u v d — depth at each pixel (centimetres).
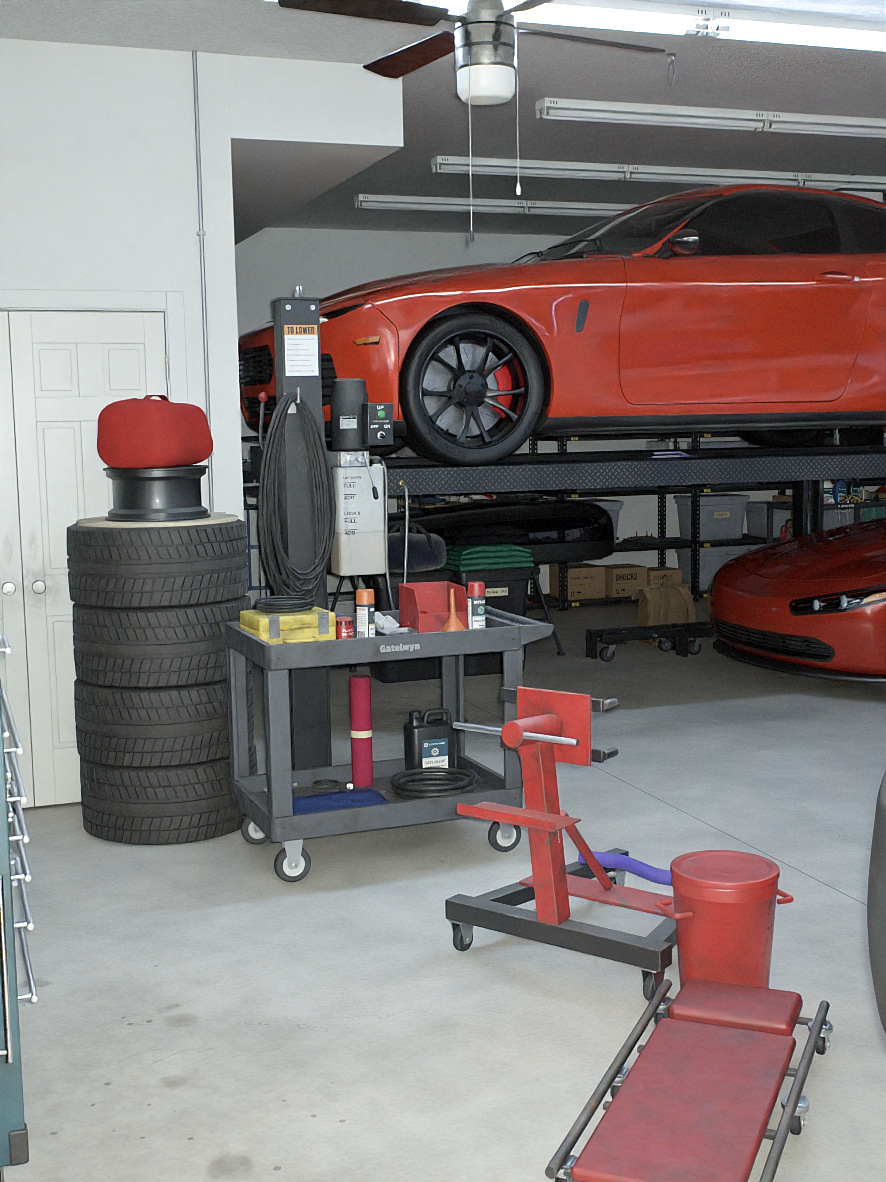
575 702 390.9
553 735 391.3
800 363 697.8
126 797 531.2
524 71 618.2
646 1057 326.6
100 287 573.6
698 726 720.7
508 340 638.8
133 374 581.9
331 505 570.5
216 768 537.6
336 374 626.1
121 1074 347.5
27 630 578.5
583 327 650.8
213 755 536.9
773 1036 336.5
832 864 498.2
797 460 692.3
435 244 1149.6
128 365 580.9
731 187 707.3
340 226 1103.8
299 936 437.7
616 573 1179.2
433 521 906.8
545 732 387.1
